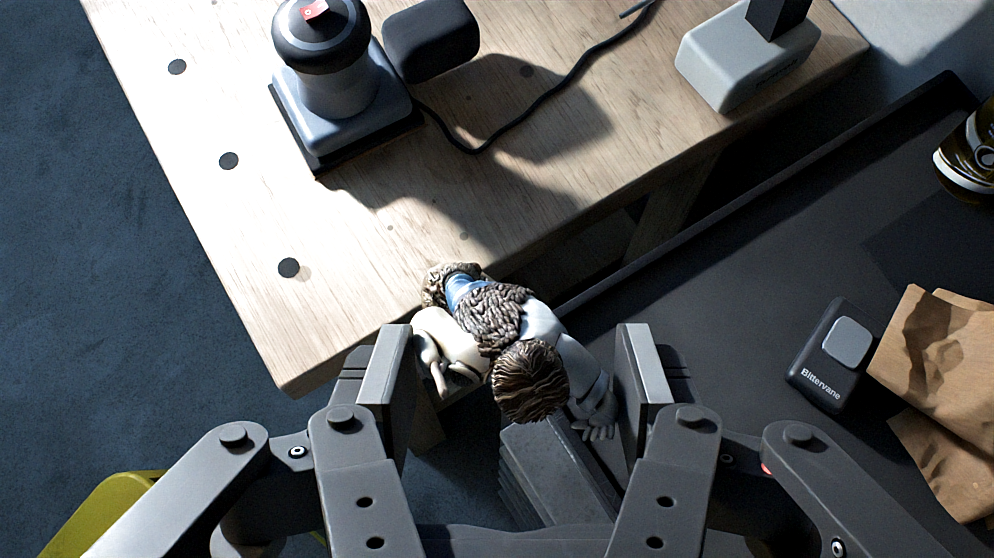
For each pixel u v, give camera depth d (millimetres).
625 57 717
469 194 669
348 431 137
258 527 136
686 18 733
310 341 625
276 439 143
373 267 646
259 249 649
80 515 814
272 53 712
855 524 113
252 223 657
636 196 712
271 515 136
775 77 693
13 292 1573
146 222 1628
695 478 116
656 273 584
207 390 1515
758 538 138
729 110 690
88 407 1499
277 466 135
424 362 168
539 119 694
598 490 536
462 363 170
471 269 241
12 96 1727
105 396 1507
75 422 1488
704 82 682
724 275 585
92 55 1764
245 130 686
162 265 1598
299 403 1511
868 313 577
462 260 649
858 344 545
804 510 123
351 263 647
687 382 161
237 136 684
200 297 1577
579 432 545
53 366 1524
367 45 588
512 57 714
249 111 692
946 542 523
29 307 1563
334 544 104
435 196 668
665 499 113
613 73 711
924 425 548
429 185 671
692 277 584
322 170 666
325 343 624
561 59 715
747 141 904
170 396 1510
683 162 705
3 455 1463
